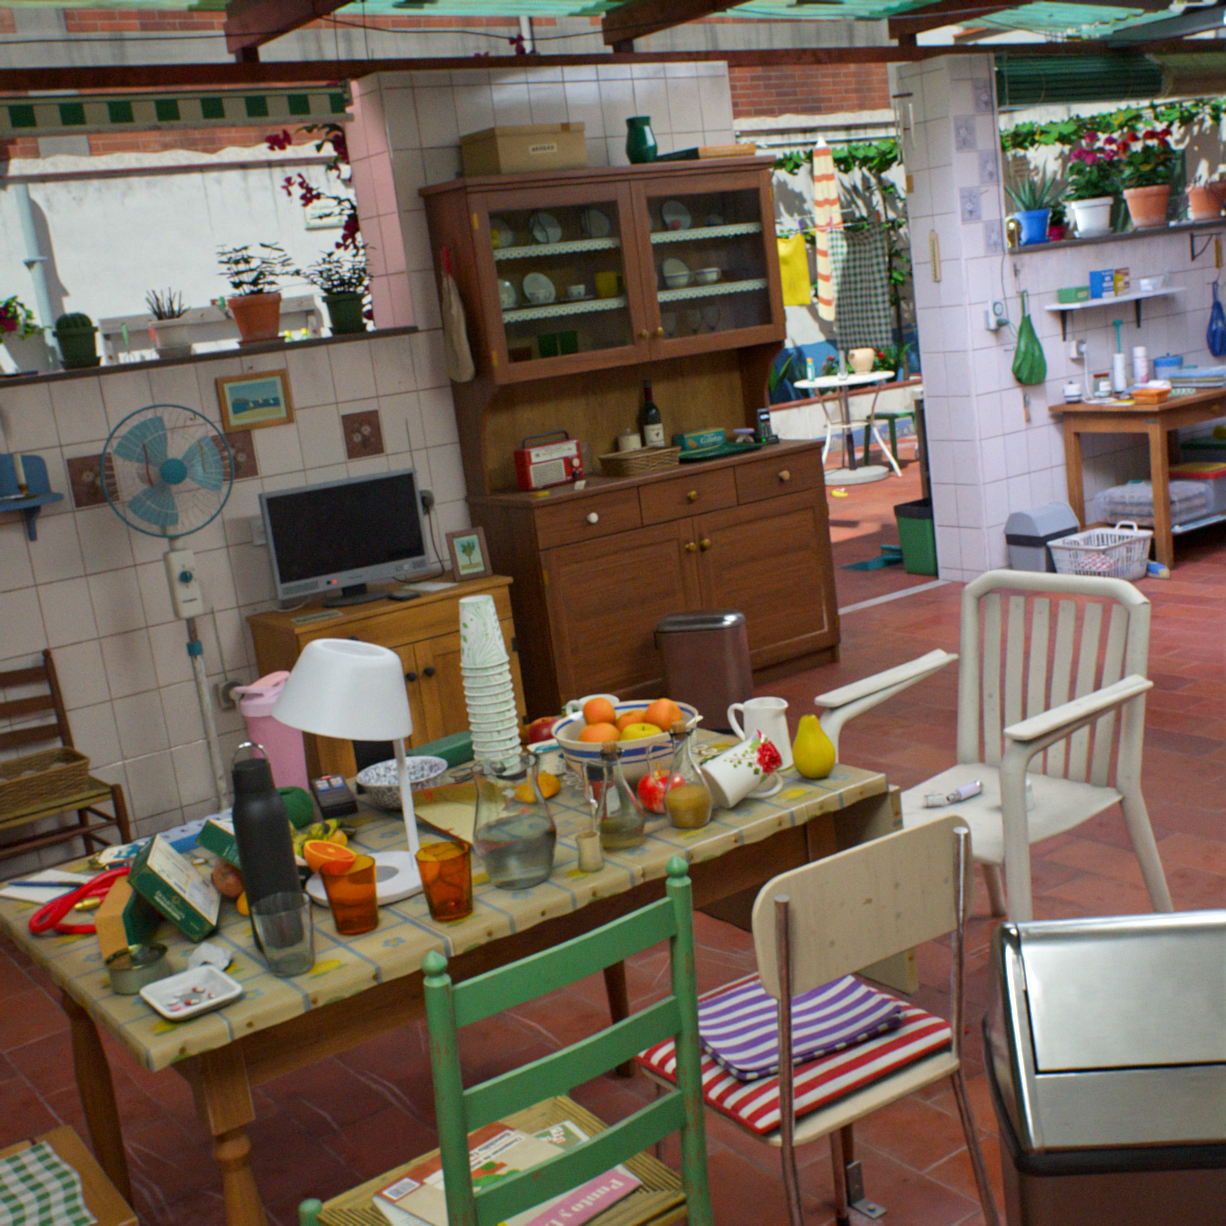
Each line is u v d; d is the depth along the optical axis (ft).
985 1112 9.595
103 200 32.484
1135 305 25.381
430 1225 6.536
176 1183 9.907
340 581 17.085
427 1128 10.207
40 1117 10.974
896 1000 7.737
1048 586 11.157
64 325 16.213
